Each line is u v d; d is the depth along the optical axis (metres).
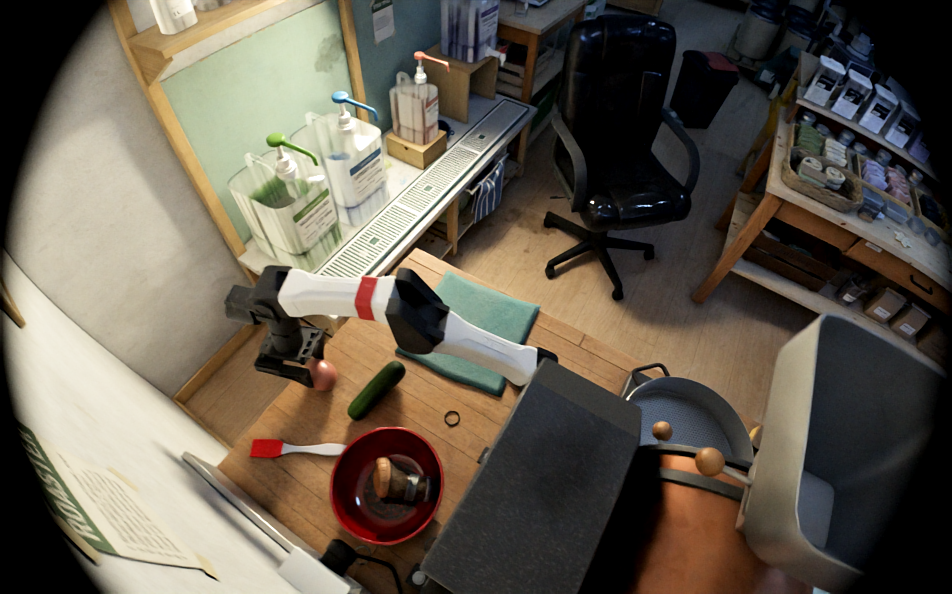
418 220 1.687
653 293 2.144
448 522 0.390
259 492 0.755
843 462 0.352
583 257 2.260
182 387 1.630
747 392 1.844
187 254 1.402
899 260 1.391
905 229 1.420
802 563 0.227
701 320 2.063
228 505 0.611
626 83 1.761
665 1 4.840
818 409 0.355
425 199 1.781
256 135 1.412
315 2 1.372
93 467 0.302
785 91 2.262
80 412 0.414
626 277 2.196
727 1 5.174
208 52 1.136
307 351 0.798
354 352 0.937
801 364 0.299
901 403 0.324
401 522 0.734
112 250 1.146
